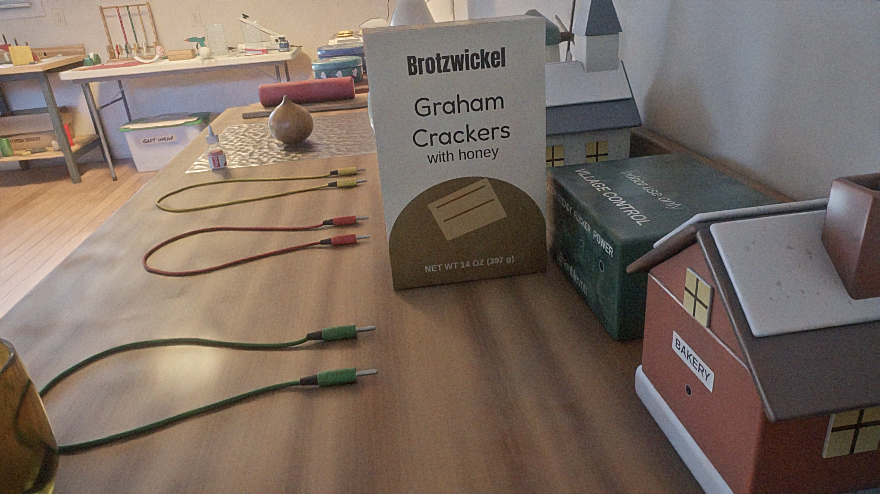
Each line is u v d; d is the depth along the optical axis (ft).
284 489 1.001
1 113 14.649
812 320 0.730
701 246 0.798
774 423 0.749
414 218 1.547
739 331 0.737
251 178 2.699
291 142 3.258
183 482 1.033
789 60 1.412
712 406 0.859
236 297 1.658
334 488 0.995
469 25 1.379
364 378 1.269
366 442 1.090
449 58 1.403
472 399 1.179
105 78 12.720
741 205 1.343
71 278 1.860
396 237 1.563
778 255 0.771
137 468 1.073
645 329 1.059
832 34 1.274
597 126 1.887
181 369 1.352
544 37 1.411
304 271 1.779
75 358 1.429
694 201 1.387
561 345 1.327
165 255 1.973
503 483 0.978
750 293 0.745
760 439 0.758
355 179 2.506
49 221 11.344
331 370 1.305
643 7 2.103
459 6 5.910
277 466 1.051
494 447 1.054
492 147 1.498
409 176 1.502
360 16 15.099
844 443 0.772
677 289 0.922
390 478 1.006
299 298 1.624
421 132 1.462
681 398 0.953
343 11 15.002
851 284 0.741
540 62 1.435
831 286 0.752
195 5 14.516
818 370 0.714
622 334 1.310
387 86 1.411
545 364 1.267
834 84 1.285
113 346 1.467
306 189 2.498
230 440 1.122
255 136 3.550
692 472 0.948
